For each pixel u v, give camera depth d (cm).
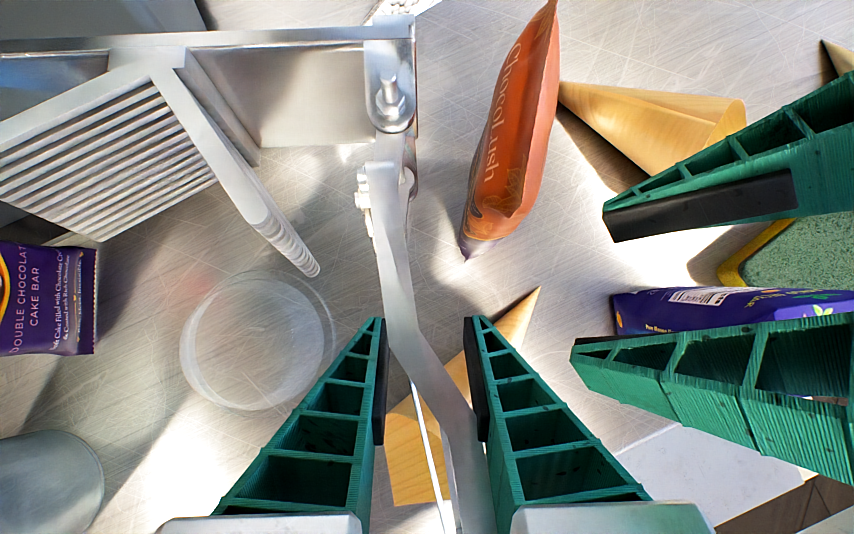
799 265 29.7
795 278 29.6
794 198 7.8
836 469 5.2
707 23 34.5
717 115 27.2
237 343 32.7
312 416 8.0
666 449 94.7
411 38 12.5
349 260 33.1
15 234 28.3
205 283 33.1
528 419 8.2
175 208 33.6
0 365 32.7
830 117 8.1
